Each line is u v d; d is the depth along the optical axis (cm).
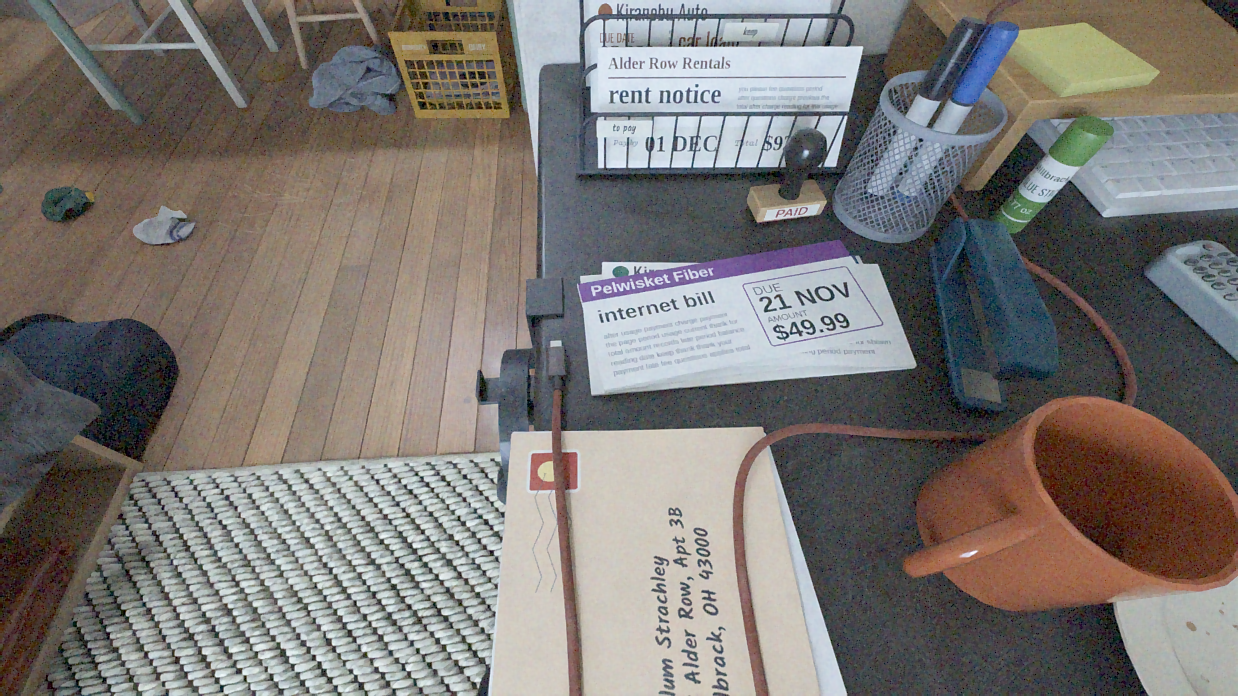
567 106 51.5
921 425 32.3
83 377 96.4
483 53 157.8
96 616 92.5
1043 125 47.4
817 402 33.2
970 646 25.7
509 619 24.5
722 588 25.3
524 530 26.8
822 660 24.2
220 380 118.7
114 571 95.6
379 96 174.6
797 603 24.9
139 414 107.7
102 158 163.4
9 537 95.9
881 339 35.1
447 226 146.8
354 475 106.0
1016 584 23.3
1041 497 20.3
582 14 45.4
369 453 108.9
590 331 35.2
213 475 105.8
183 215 147.1
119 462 101.7
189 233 143.8
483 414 114.0
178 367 120.6
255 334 125.8
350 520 101.2
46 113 176.8
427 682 86.3
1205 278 35.9
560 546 25.8
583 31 42.8
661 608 24.8
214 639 90.0
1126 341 35.9
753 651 23.4
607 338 34.8
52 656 88.0
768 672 23.4
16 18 214.3
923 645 25.7
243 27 210.5
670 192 44.4
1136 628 24.7
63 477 102.8
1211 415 32.7
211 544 99.3
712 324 35.5
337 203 152.0
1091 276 39.2
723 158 44.7
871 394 33.5
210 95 183.2
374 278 135.9
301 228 146.2
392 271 137.2
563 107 51.4
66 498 100.5
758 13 44.9
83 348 98.0
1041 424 24.5
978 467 24.2
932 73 35.7
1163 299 38.0
